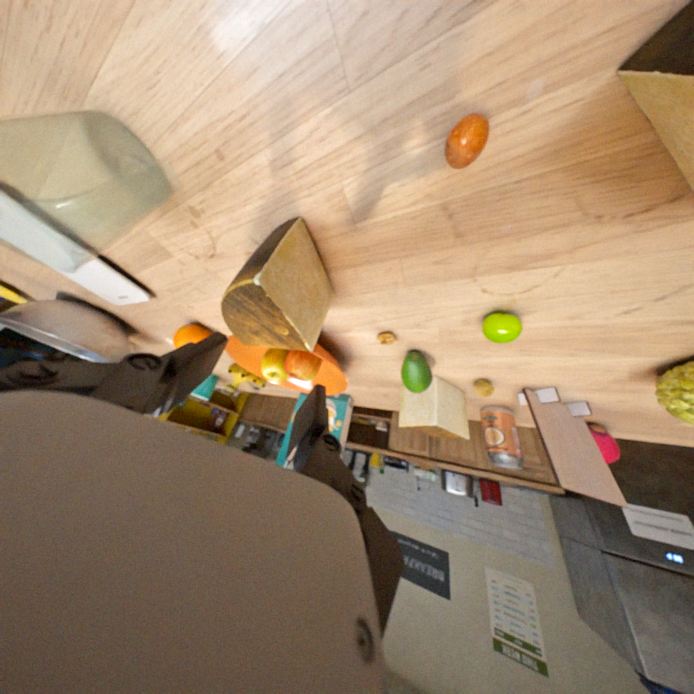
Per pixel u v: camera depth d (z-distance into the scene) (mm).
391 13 98
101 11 117
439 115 123
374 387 546
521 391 380
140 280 367
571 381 317
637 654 1020
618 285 180
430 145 135
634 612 1083
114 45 128
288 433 629
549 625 1544
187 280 333
